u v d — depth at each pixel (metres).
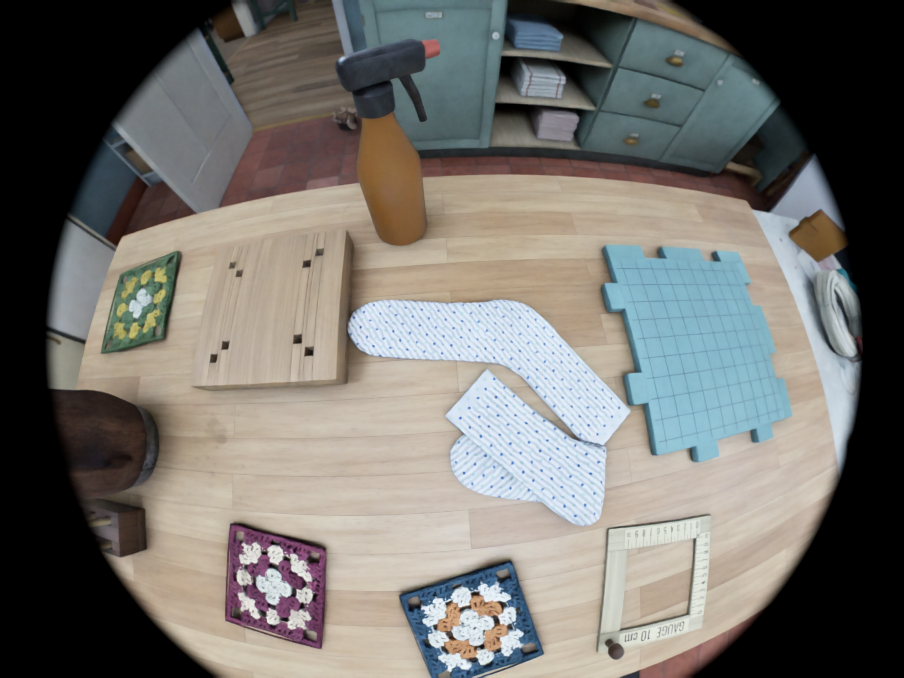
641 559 0.251
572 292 0.346
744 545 0.247
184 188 1.153
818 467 0.272
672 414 0.289
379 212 0.302
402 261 0.355
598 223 0.383
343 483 0.275
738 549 0.247
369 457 0.284
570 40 1.058
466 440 0.287
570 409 0.297
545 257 0.361
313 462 0.280
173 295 0.339
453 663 0.214
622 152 1.453
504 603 0.240
